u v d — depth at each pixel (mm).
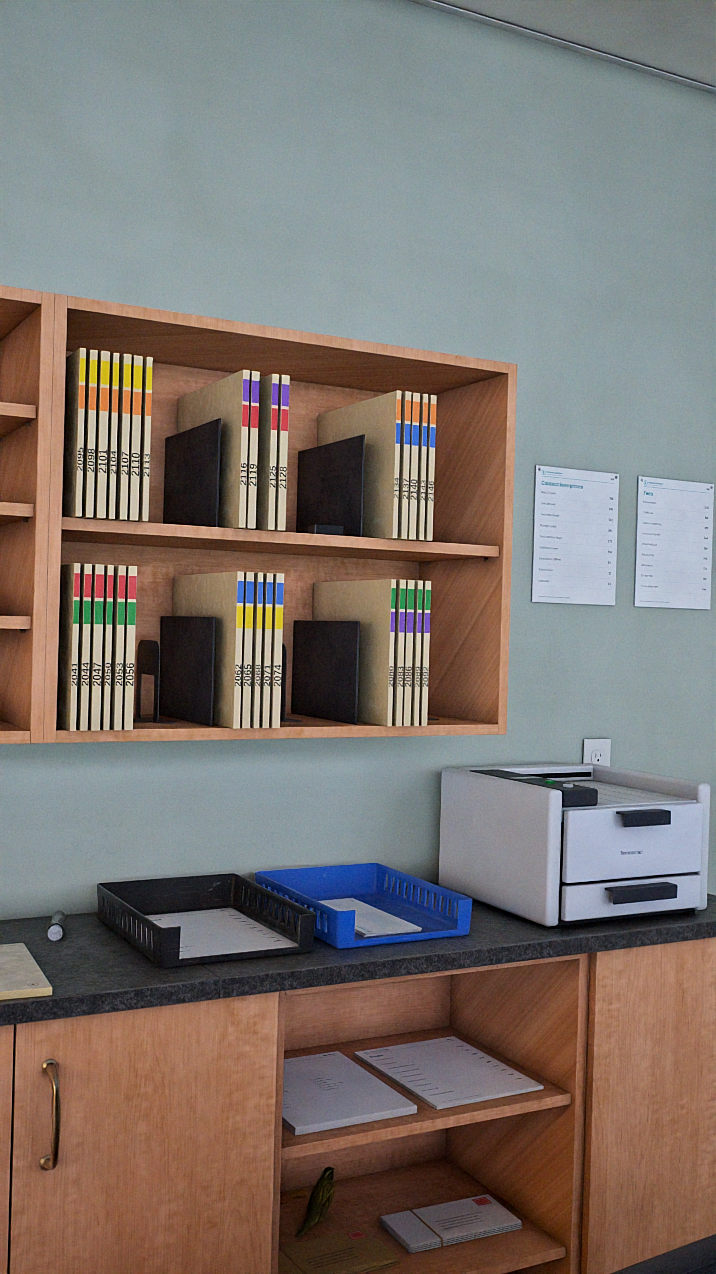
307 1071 2121
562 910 2067
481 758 2472
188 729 1859
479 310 2447
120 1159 1684
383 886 2271
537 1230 2141
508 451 2122
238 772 2225
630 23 2431
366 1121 1939
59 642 1823
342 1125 1919
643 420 2649
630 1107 2107
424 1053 2245
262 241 2225
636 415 2640
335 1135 1886
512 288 2483
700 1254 1002
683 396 2701
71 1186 1653
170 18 2135
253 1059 1774
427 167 2384
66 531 1818
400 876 2220
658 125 2651
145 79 2117
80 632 1781
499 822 2182
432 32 2382
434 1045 2290
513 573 2499
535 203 2505
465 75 2420
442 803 2350
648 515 2656
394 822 2380
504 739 2497
